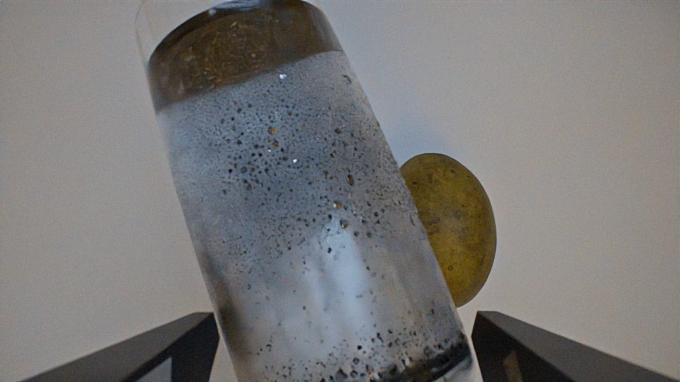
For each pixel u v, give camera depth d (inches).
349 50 12.52
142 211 11.97
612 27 13.23
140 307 11.95
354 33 12.53
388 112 12.60
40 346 11.71
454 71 12.79
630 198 13.24
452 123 12.77
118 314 11.89
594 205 13.13
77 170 11.83
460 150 12.78
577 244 13.07
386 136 12.59
